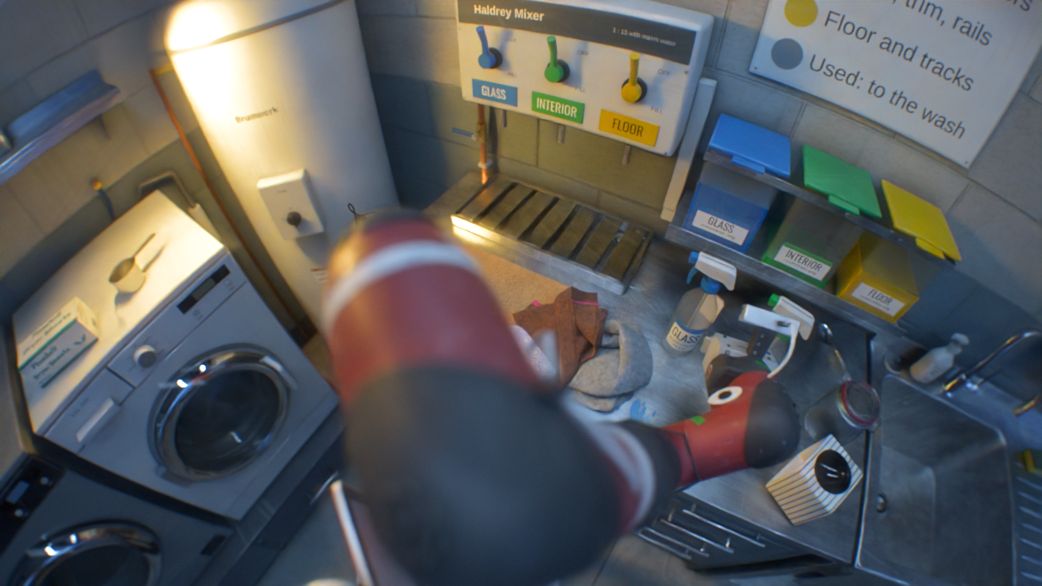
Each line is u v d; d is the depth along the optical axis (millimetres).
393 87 1188
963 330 662
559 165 1079
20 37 444
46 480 459
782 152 629
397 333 168
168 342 706
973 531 576
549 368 180
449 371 152
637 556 1278
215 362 812
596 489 152
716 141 637
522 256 1019
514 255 1021
